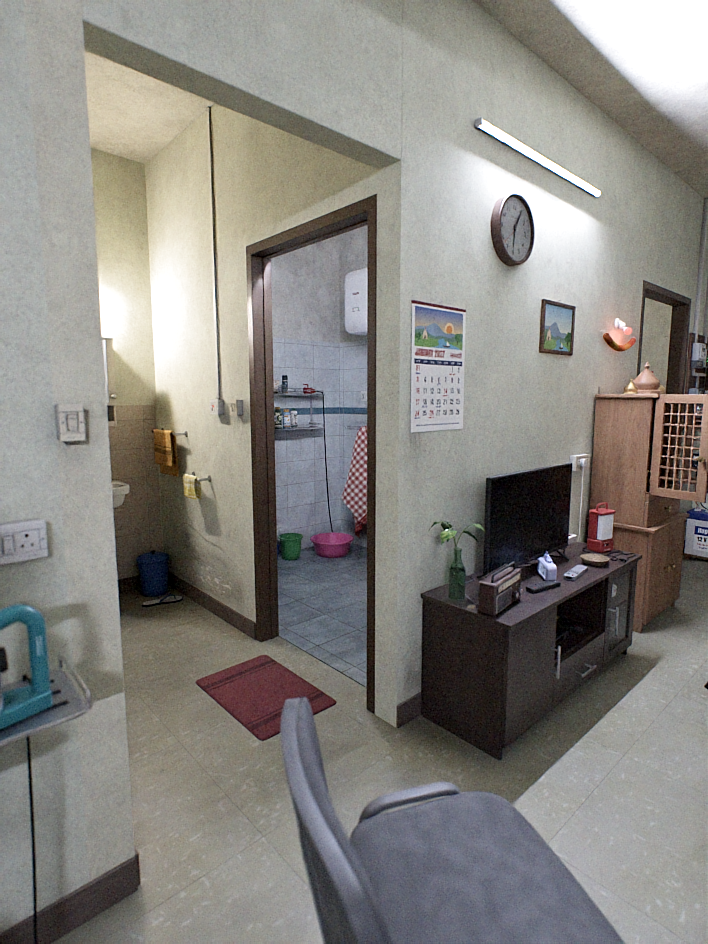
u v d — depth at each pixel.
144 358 3.621
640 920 1.371
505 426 2.511
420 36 1.889
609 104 2.796
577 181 2.692
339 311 4.743
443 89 1.996
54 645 1.263
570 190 2.713
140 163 3.483
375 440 2.107
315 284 4.536
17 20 1.100
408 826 1.075
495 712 1.964
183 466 3.469
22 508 1.191
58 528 1.245
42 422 1.202
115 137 3.146
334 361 4.752
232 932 1.342
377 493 2.128
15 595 1.198
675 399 2.784
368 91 1.752
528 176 2.440
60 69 1.160
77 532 1.274
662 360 5.701
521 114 2.355
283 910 1.399
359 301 4.050
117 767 1.396
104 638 1.341
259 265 2.688
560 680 2.216
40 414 1.197
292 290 4.383
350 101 1.705
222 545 3.160
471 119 2.124
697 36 2.268
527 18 2.159
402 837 1.051
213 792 1.816
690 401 2.722
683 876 1.496
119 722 1.388
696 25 2.201
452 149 2.064
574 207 2.757
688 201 3.895
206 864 1.536
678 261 3.874
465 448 2.311
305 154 2.273
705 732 2.137
